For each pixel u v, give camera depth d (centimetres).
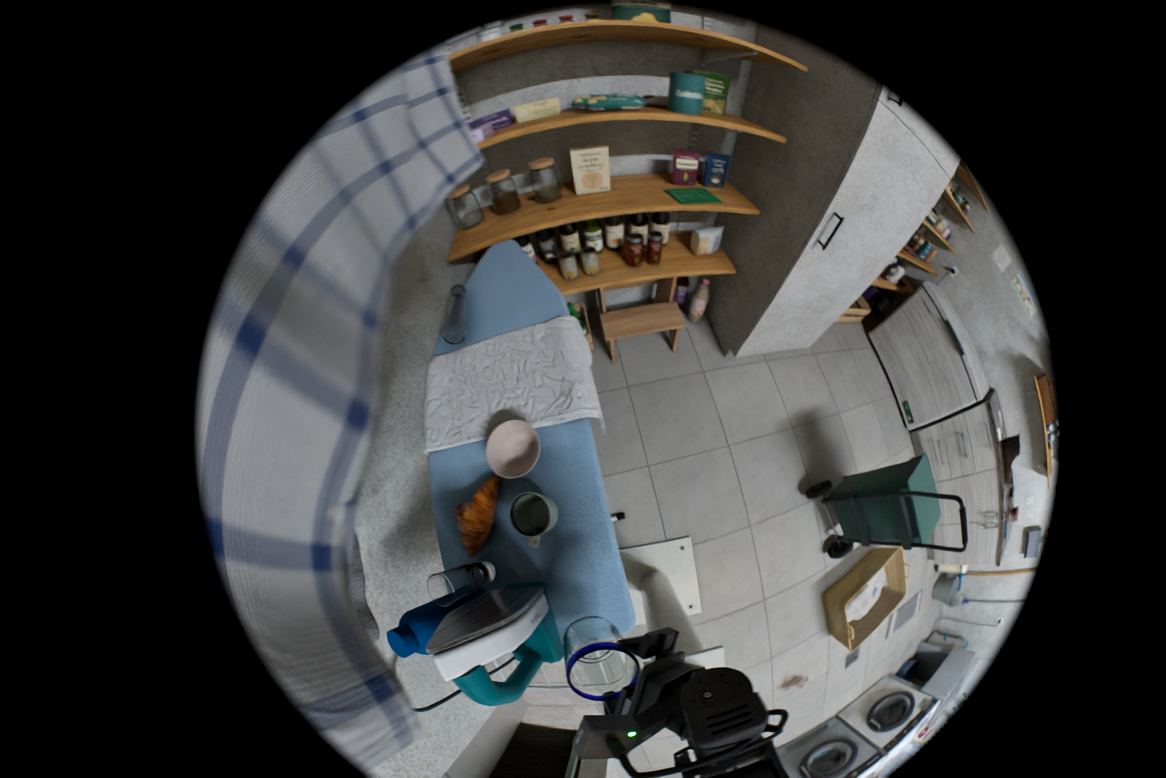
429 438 44.6
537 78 23.2
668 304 128.6
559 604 38.3
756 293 98.1
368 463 33.2
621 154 64.5
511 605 27.5
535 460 43.0
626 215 96.2
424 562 41.1
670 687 17.9
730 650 104.8
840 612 95.9
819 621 105.1
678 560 118.7
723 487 128.9
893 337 126.7
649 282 134.4
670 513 126.1
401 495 40.7
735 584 115.5
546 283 55.6
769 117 34.0
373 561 27.6
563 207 66.0
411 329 50.7
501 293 55.3
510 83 22.0
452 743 16.4
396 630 17.4
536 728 87.1
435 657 14.0
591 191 68.1
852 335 156.4
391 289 6.6
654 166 71.7
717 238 92.3
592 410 47.1
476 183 59.7
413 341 51.7
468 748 34.6
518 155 54.6
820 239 55.7
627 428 137.4
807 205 49.3
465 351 50.9
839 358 150.0
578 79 27.5
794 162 41.8
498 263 58.8
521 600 29.4
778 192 57.1
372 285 5.3
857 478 103.0
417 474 47.7
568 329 50.6
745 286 104.1
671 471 131.4
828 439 134.6
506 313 53.5
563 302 54.0
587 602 38.4
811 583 112.6
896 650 84.2
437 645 14.8
